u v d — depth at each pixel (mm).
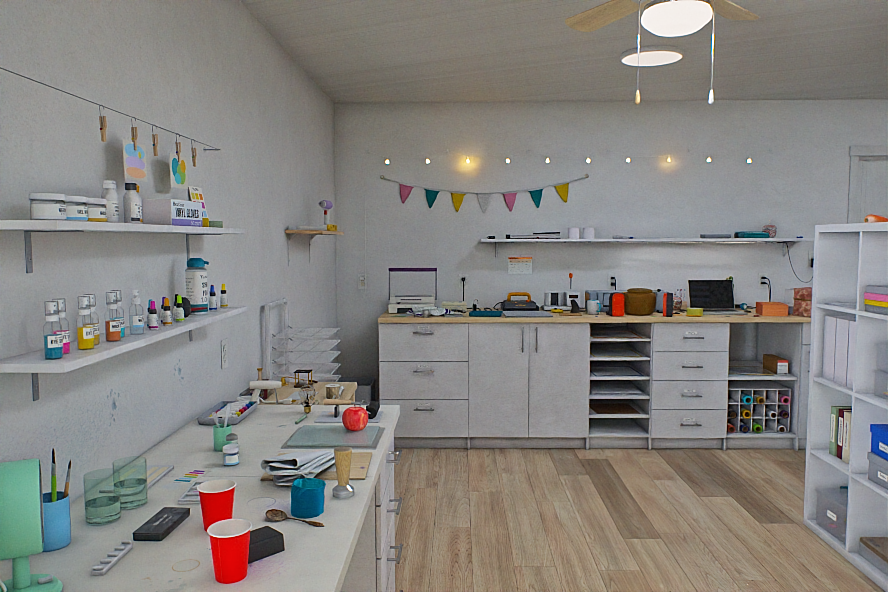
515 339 4669
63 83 1658
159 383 2188
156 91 2170
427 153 5279
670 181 5264
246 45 3094
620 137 5244
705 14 2237
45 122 1586
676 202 5276
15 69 1478
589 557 3146
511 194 5280
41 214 1411
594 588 2868
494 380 4694
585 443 4769
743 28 3425
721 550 3213
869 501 3095
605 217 5294
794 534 3383
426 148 5276
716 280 5053
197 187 2498
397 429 4734
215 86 2697
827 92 4938
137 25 2041
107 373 1864
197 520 1561
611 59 4011
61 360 1414
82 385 1740
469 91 4870
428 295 5171
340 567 1336
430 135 5267
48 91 1597
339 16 3223
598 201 5285
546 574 2987
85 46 1756
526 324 4660
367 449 2085
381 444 2136
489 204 5302
